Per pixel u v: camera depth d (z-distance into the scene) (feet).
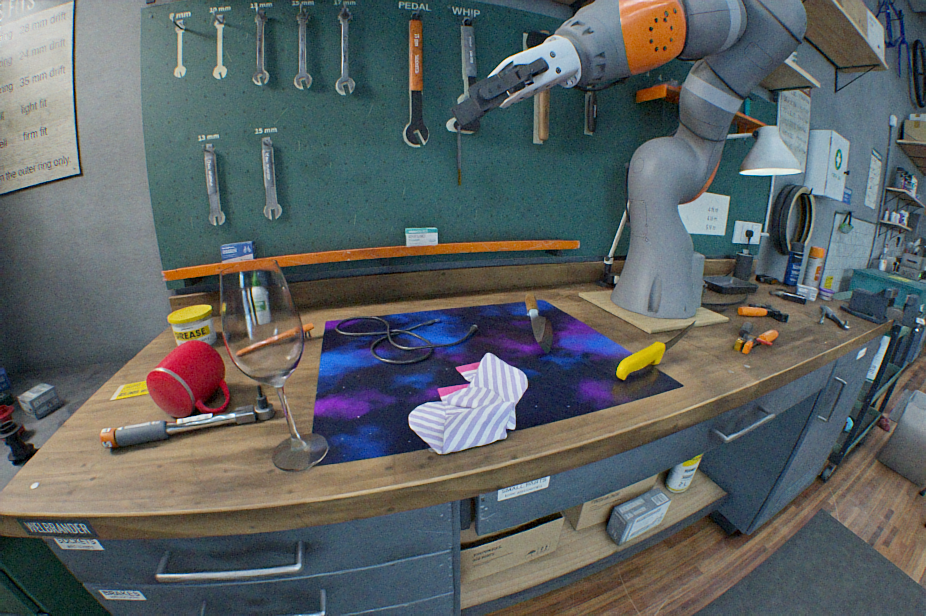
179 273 2.321
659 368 1.943
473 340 2.337
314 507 1.093
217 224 2.564
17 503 0.766
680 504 3.614
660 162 2.316
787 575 2.860
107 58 1.795
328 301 3.076
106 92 1.900
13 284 2.052
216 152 2.364
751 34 1.468
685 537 3.710
